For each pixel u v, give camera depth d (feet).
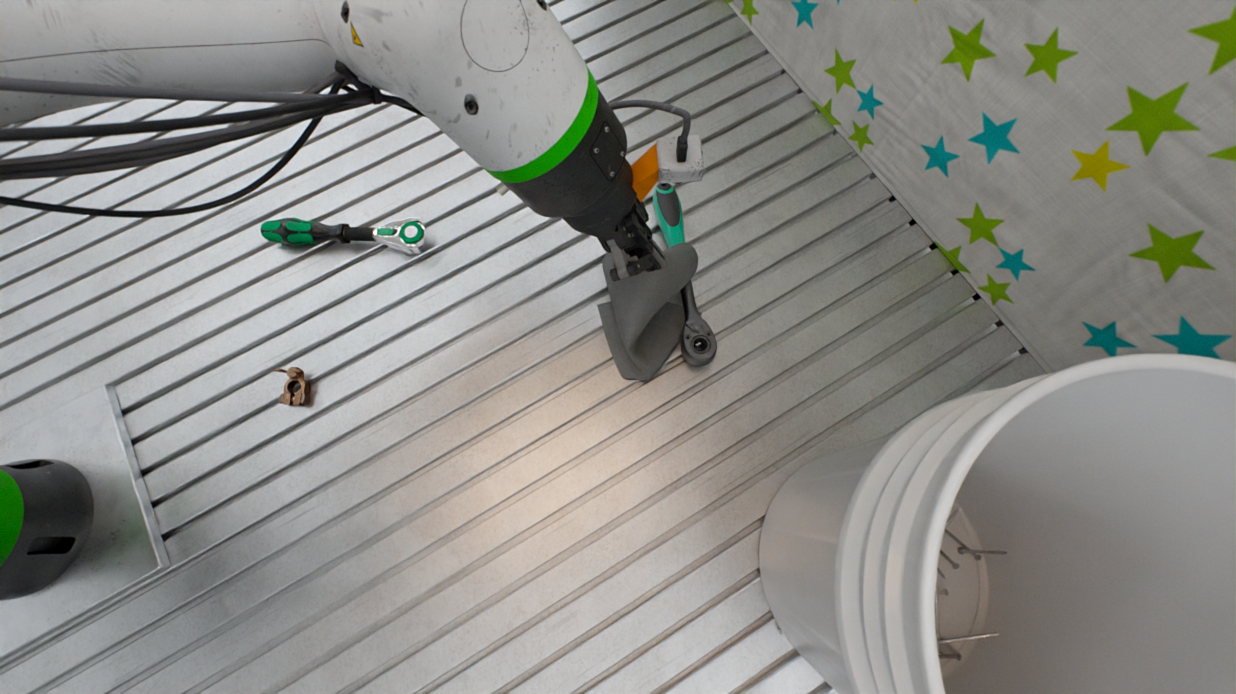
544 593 1.917
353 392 2.151
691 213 2.400
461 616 1.934
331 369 2.183
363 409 2.122
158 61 0.952
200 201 2.410
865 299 2.226
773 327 2.196
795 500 1.688
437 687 1.859
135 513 1.970
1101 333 1.840
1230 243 1.402
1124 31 1.374
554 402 2.119
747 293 2.242
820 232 2.319
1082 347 1.930
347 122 2.533
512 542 2.005
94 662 1.909
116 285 2.296
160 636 1.894
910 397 2.103
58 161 0.921
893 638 0.885
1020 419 1.330
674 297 2.241
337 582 1.937
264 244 2.349
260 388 2.153
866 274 2.259
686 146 1.279
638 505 2.038
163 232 2.367
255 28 1.000
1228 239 1.402
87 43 0.878
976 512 1.900
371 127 2.514
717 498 2.003
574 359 2.169
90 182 2.448
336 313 2.243
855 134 2.383
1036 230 1.859
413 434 2.117
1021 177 1.810
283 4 1.009
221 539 1.987
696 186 2.395
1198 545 1.223
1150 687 1.293
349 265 2.340
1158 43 1.328
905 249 2.290
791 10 2.346
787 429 2.074
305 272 2.300
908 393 2.108
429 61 0.888
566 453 2.060
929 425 1.164
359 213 2.380
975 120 1.852
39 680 1.859
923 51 1.893
